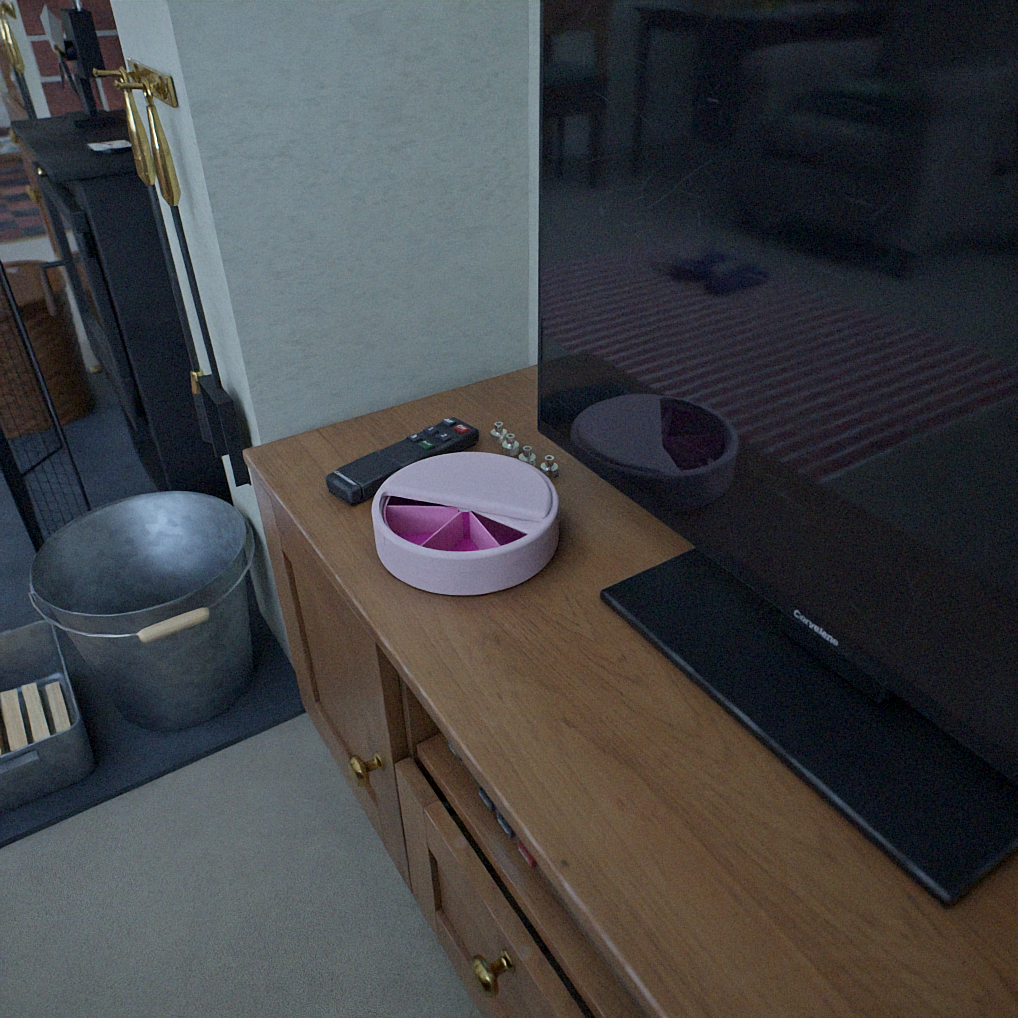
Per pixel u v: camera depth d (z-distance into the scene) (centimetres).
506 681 65.9
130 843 113.1
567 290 73.9
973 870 51.1
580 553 79.1
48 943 102.1
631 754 60.0
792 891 51.4
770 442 58.9
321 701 109.6
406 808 83.6
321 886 107.7
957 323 44.6
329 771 122.3
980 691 50.8
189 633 116.3
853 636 58.2
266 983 97.9
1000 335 42.8
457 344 113.5
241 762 123.8
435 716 63.9
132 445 197.5
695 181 57.1
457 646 69.2
